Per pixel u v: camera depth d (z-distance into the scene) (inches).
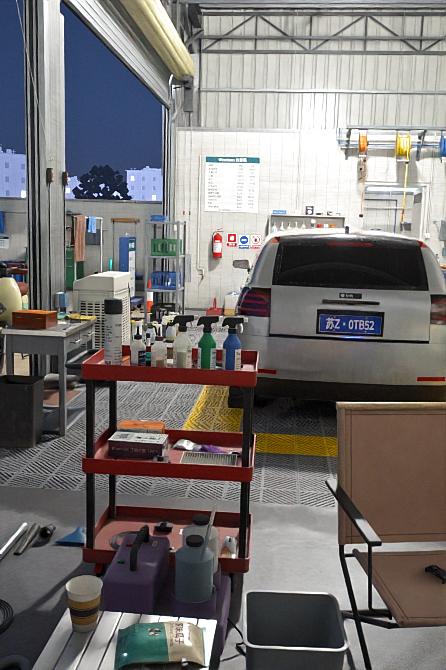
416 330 181.23
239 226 434.24
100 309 225.00
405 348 181.49
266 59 530.58
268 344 185.61
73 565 108.75
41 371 211.25
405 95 524.11
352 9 518.01
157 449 104.42
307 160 423.71
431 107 523.72
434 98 522.83
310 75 528.35
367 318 179.78
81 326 182.06
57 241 213.44
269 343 185.52
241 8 525.59
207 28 531.04
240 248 436.12
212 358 96.96
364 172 421.62
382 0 403.72
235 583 101.75
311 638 79.32
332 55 524.48
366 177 421.99
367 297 182.10
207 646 62.42
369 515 93.38
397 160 393.55
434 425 95.42
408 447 95.02
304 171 425.10
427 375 183.08
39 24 193.77
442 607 79.61
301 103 533.36
